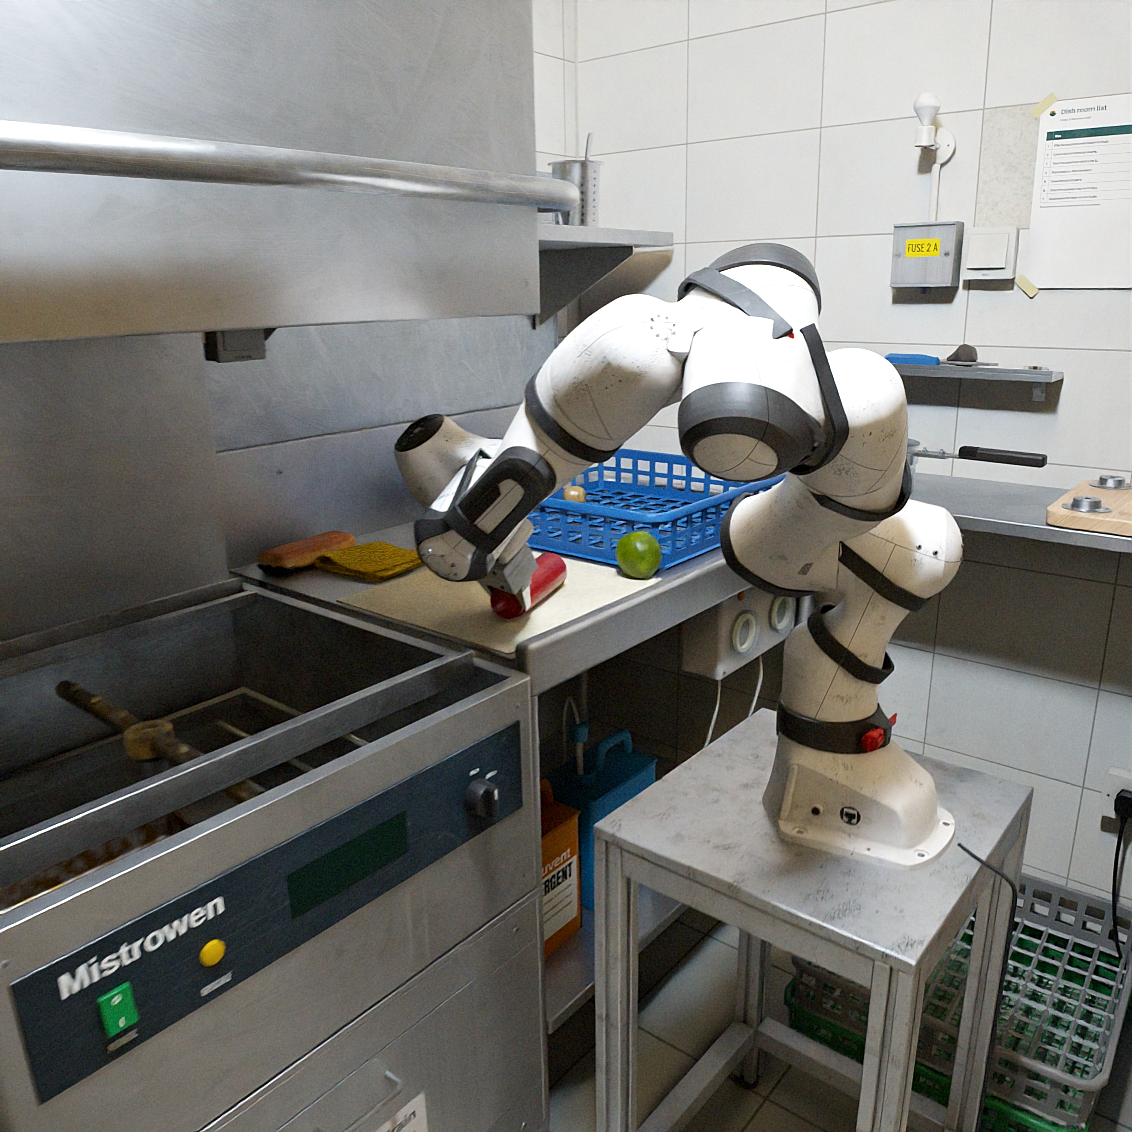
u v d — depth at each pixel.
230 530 1.570
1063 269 1.543
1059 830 1.765
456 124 0.879
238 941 0.853
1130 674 1.625
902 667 1.898
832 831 1.063
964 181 1.616
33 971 0.708
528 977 1.234
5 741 1.285
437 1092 1.120
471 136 0.896
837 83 1.715
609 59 2.008
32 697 1.305
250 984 0.876
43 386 1.269
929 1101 1.361
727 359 0.739
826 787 1.054
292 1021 0.925
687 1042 1.664
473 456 1.056
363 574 1.520
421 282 0.879
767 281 0.769
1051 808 1.766
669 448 2.141
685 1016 1.725
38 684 1.309
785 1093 1.549
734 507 1.063
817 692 1.045
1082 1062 1.462
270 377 1.603
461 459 1.073
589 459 0.884
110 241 0.653
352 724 1.030
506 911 1.172
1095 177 1.483
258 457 1.588
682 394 0.782
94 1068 0.759
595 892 1.134
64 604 1.340
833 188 1.766
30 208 0.609
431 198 0.801
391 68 0.812
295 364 1.638
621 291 2.126
